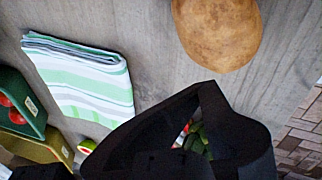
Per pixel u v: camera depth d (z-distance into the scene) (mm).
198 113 464
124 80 422
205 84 133
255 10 233
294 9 262
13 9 400
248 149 68
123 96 462
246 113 420
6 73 534
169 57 374
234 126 77
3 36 468
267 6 268
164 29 336
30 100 595
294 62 312
